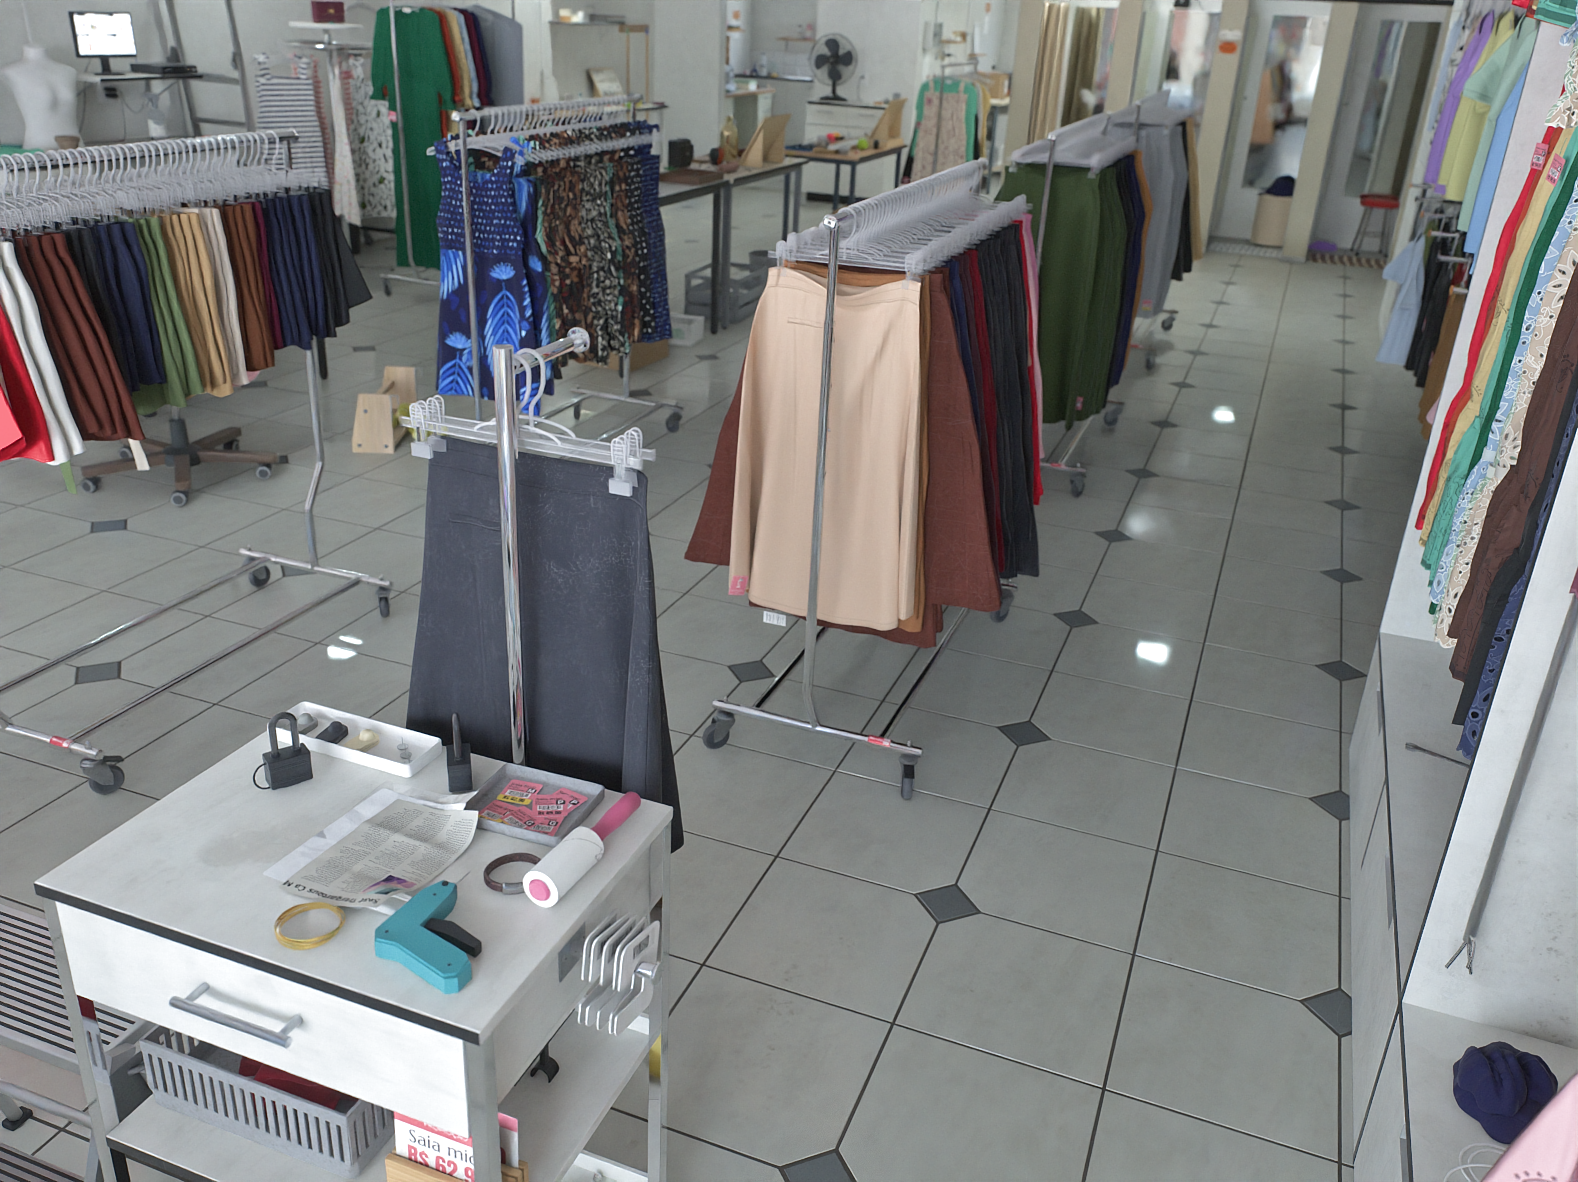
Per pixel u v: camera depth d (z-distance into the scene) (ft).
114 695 11.458
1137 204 17.705
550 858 5.031
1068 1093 7.773
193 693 11.551
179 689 11.604
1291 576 15.179
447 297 15.253
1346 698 12.495
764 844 9.894
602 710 5.855
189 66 24.235
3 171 20.624
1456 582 8.106
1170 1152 7.414
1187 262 24.048
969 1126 7.509
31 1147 7.097
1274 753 11.492
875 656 12.821
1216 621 13.947
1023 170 15.882
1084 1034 8.225
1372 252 37.049
